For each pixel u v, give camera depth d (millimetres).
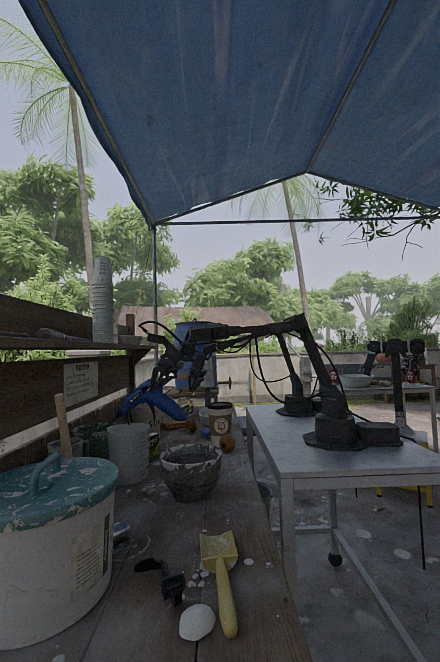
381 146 2681
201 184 2830
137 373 4859
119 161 2198
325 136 2765
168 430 1317
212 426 1071
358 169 3083
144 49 1468
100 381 1368
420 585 1497
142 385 911
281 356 6757
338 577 1566
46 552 366
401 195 3355
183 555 510
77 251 18067
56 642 363
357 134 2653
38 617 361
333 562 1632
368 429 960
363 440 969
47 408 937
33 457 859
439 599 1412
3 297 757
